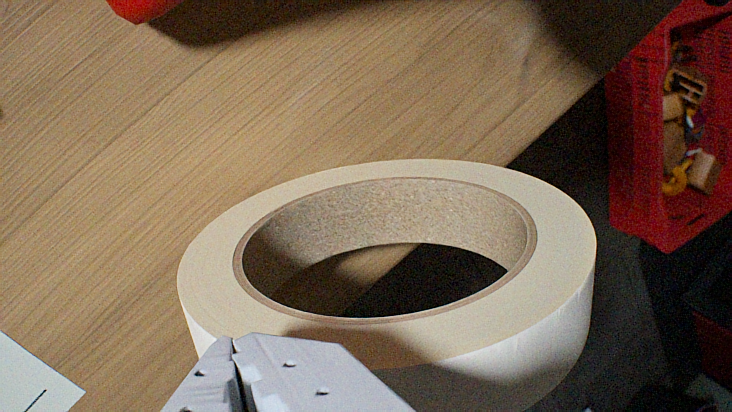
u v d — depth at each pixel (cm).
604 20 25.1
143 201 19.0
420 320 12.9
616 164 151.2
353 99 21.1
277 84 19.7
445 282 141.5
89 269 18.9
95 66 16.9
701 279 190.7
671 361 209.1
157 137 18.6
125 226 19.0
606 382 191.1
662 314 193.0
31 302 18.3
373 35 20.6
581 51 25.0
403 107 22.1
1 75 15.7
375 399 8.4
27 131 16.6
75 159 17.6
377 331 12.7
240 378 9.8
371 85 21.3
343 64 20.5
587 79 25.7
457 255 140.3
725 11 126.4
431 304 141.9
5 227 17.2
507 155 25.1
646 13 26.2
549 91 25.0
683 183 154.9
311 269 22.7
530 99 24.6
